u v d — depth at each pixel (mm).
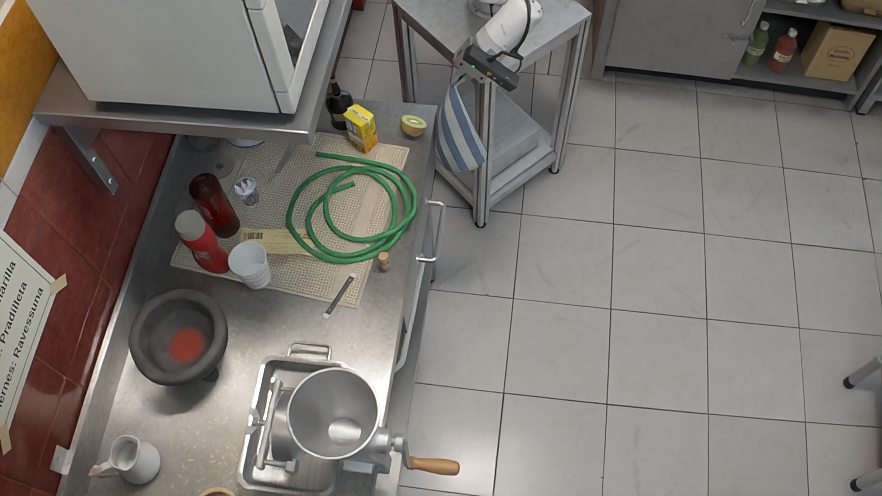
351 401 1162
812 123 2767
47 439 1192
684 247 2518
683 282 2456
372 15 3062
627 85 2861
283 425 1158
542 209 2599
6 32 981
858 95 2709
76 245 1242
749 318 2388
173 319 1391
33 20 1040
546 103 2822
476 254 2520
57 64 1110
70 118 1066
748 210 2584
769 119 2777
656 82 2867
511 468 2177
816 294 2423
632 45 2654
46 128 1115
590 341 2364
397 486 1967
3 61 984
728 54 2616
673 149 2713
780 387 2272
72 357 1262
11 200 1046
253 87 983
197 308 1378
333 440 1181
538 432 2228
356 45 2982
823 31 2554
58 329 1207
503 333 2383
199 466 1330
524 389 2293
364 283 1500
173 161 1558
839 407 2233
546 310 2418
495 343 2367
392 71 2911
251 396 1394
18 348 1092
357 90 2869
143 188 1471
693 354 2334
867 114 2788
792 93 2839
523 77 2885
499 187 2469
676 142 2728
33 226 1110
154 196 1507
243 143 1648
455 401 2279
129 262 1444
